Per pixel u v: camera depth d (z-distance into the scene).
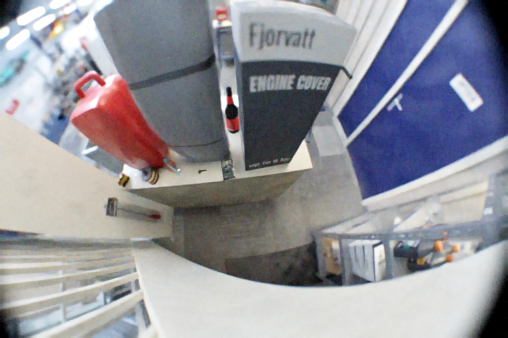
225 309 0.173
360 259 0.632
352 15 0.944
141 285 0.247
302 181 1.614
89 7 2.474
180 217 1.479
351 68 1.299
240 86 0.299
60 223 0.256
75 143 2.137
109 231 0.551
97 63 1.570
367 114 1.246
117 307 0.128
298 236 1.366
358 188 1.529
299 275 1.189
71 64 1.367
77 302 0.462
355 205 1.442
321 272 1.084
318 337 0.080
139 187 0.679
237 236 1.398
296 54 0.211
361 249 0.640
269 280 1.192
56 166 0.271
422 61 0.415
